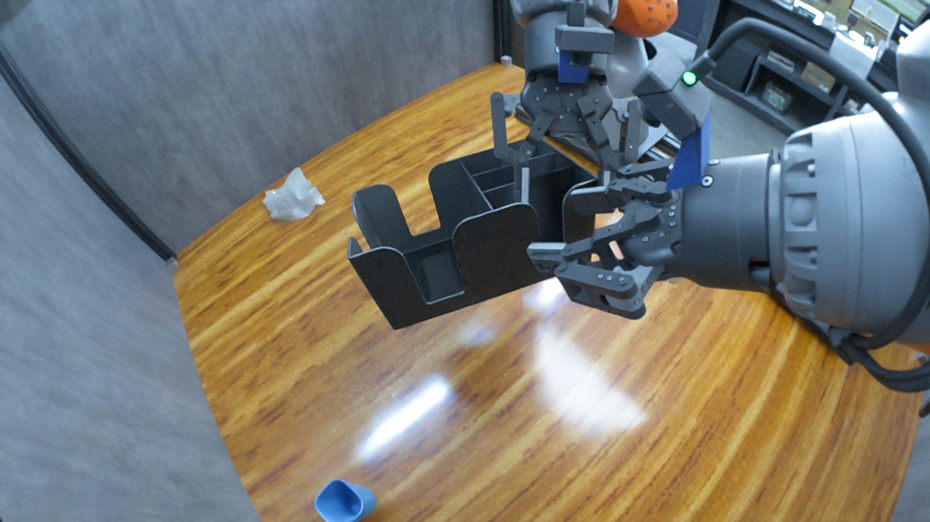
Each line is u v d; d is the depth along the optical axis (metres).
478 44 1.118
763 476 0.427
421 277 0.424
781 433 0.461
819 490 0.378
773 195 0.130
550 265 0.250
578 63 0.218
